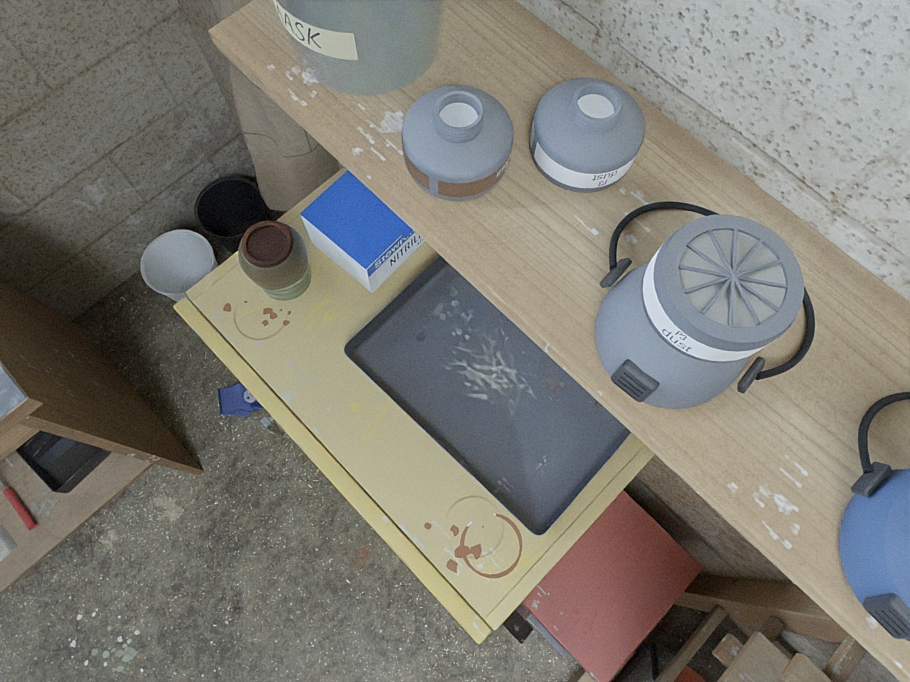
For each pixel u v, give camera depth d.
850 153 0.439
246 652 1.588
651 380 0.427
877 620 0.397
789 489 0.439
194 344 1.854
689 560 1.212
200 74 1.575
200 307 0.821
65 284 1.749
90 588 1.632
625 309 0.438
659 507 1.325
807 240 0.503
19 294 1.544
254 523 1.691
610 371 0.456
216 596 1.630
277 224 0.749
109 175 1.592
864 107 0.410
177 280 1.890
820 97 0.427
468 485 0.750
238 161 1.912
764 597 1.100
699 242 0.382
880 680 1.074
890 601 0.384
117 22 1.322
